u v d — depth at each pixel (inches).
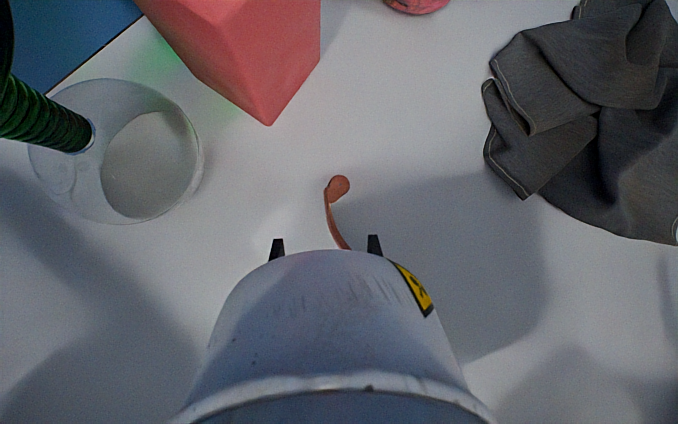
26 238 8.82
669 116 9.99
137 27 9.52
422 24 10.29
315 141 9.70
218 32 4.94
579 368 9.84
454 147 10.06
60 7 7.79
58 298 8.77
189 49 6.90
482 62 10.36
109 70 9.36
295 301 3.03
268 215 9.41
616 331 10.03
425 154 9.96
